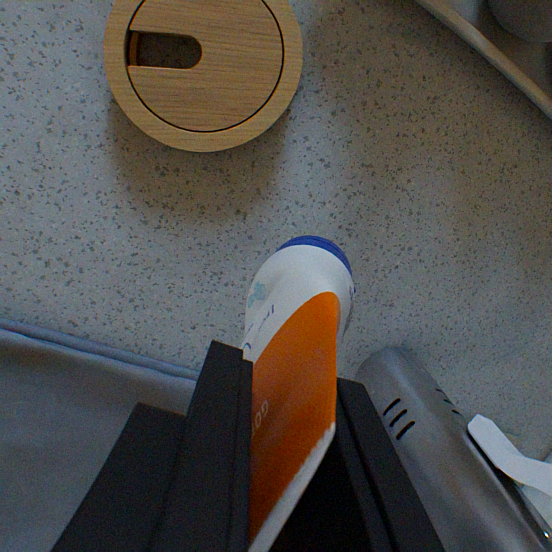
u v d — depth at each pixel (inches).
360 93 8.98
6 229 6.98
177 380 8.79
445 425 8.33
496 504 6.30
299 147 8.85
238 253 9.02
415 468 7.68
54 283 7.61
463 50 9.57
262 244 9.17
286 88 7.70
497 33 9.64
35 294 7.52
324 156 9.11
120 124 7.32
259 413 2.18
